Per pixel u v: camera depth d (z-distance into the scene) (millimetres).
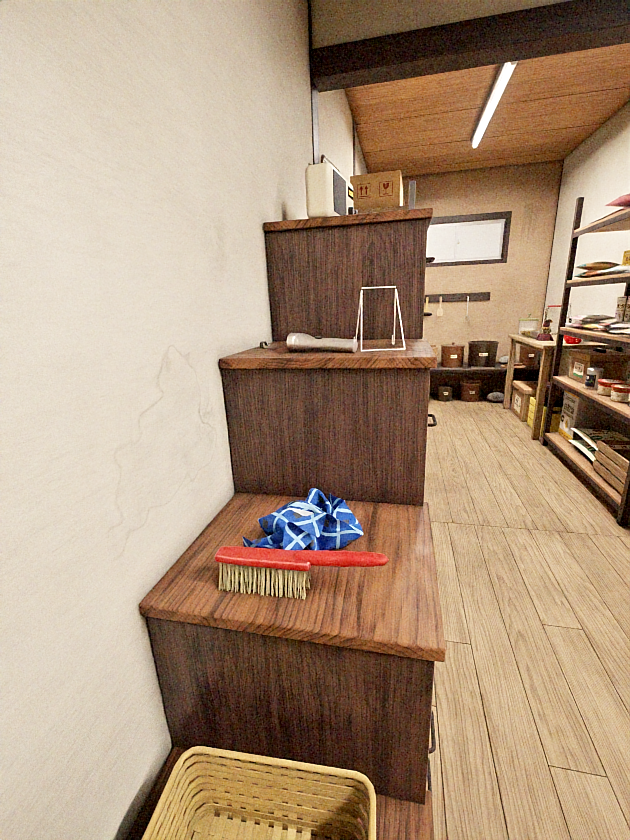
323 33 1566
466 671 1232
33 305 432
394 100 2603
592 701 1126
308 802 584
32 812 447
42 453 447
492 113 2747
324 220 1068
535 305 4296
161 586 650
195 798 606
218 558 630
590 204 3276
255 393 877
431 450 3045
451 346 4252
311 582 645
